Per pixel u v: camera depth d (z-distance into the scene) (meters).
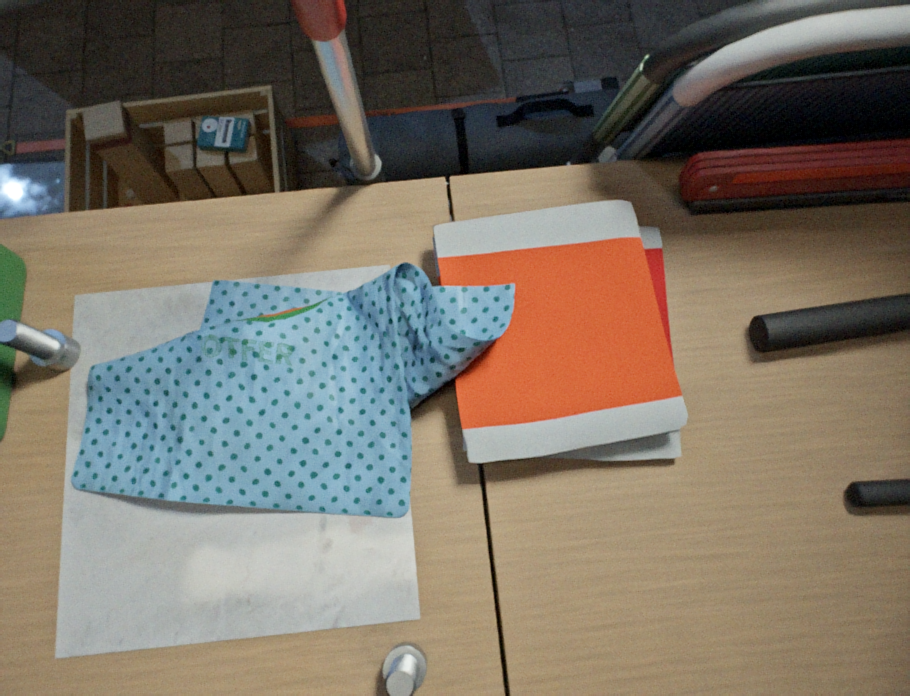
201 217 0.556
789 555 0.478
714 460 0.498
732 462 0.497
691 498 0.490
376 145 1.294
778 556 0.478
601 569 0.477
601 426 0.467
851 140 0.571
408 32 1.521
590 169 0.566
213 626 0.468
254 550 0.482
